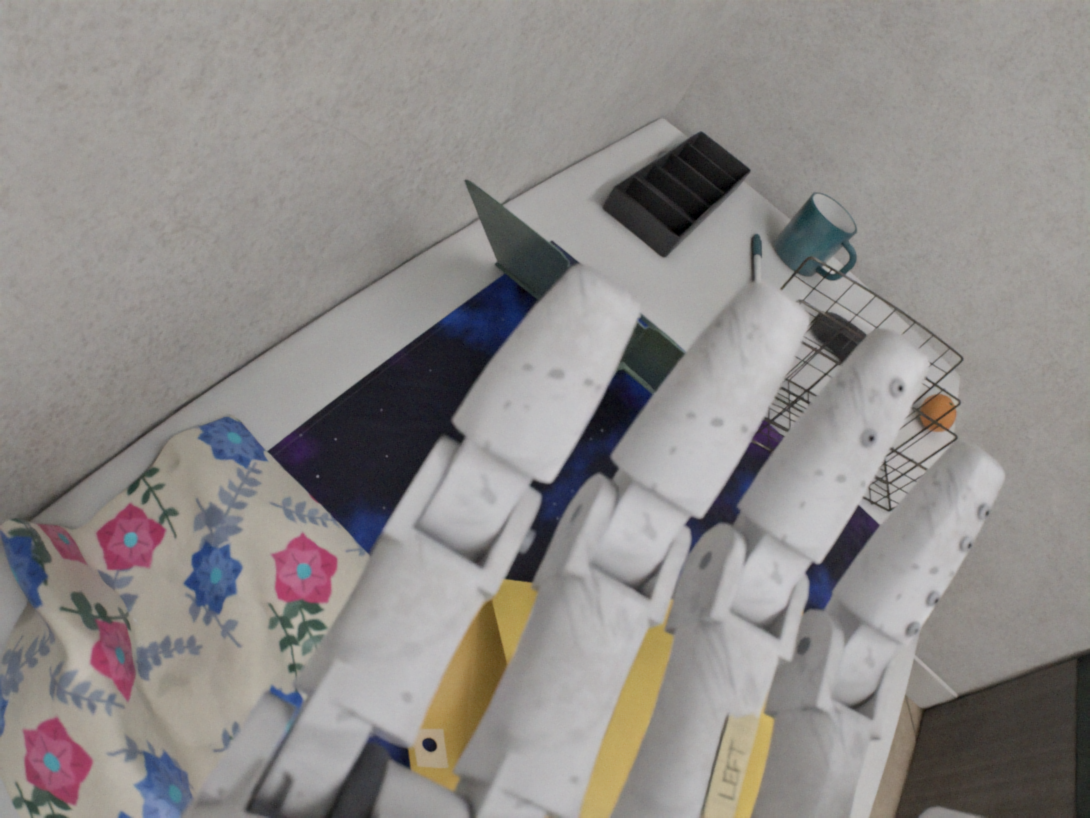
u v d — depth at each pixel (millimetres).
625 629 74
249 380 479
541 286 590
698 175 871
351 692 60
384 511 465
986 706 1282
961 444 84
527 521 75
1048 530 1049
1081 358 868
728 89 982
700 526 570
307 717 57
